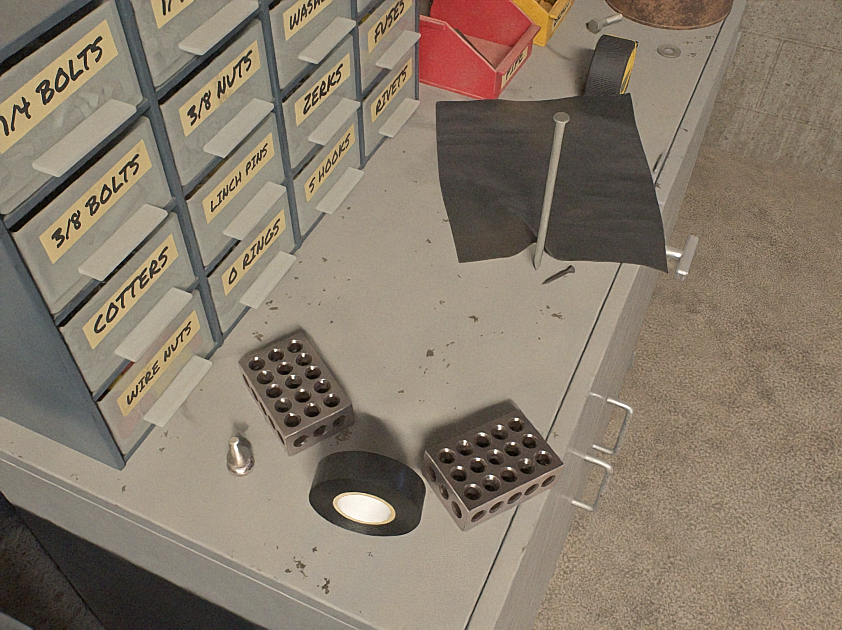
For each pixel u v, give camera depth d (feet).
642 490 5.114
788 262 6.440
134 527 1.828
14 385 1.722
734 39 3.388
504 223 2.326
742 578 4.746
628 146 2.592
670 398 5.575
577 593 4.679
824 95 6.635
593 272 2.238
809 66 6.526
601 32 3.052
